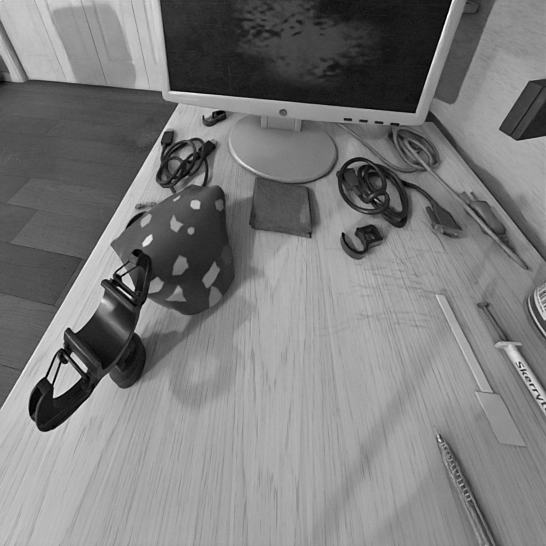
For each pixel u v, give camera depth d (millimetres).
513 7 385
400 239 327
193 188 347
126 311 198
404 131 502
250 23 384
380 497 178
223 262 279
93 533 168
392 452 193
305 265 302
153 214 304
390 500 177
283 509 175
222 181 404
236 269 299
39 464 190
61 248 929
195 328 255
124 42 1676
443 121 524
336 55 383
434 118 552
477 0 454
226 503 177
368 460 191
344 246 313
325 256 310
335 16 361
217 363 234
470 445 196
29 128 1500
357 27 362
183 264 258
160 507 176
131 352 220
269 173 405
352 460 191
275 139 463
